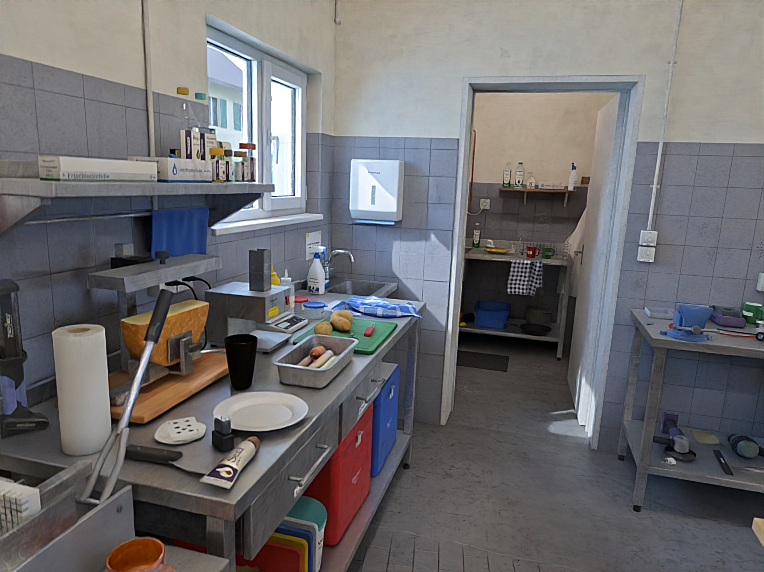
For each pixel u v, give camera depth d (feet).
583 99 15.722
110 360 5.208
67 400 3.611
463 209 10.647
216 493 3.325
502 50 9.433
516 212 16.815
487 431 10.845
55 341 3.553
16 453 3.697
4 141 4.088
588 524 7.991
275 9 7.870
